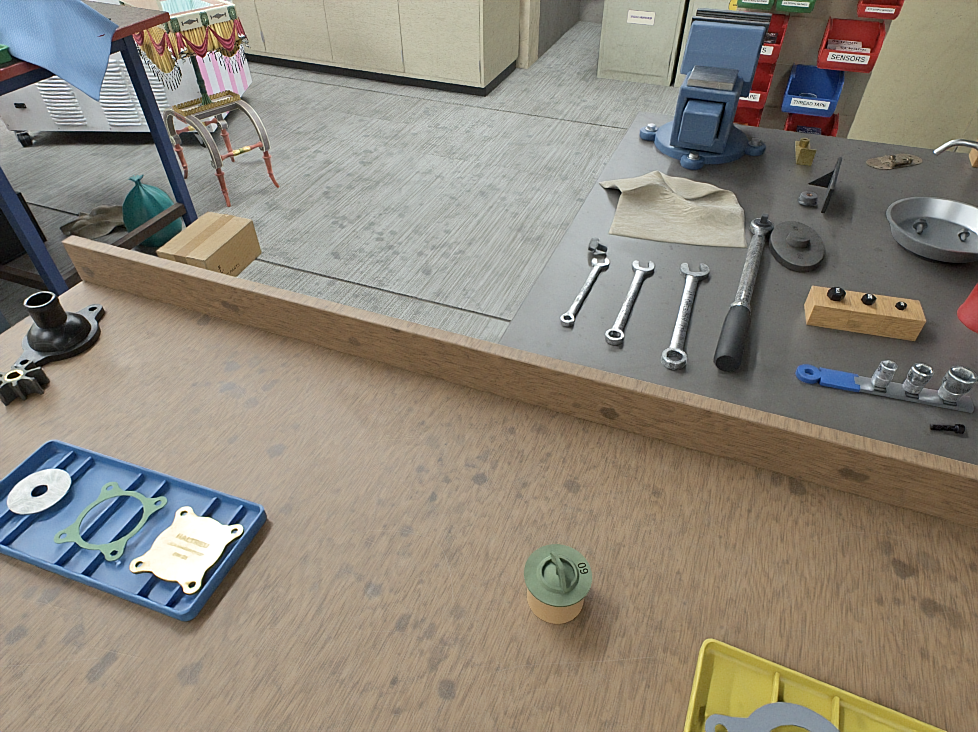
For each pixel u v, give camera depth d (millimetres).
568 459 648
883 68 2886
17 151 3268
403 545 576
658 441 665
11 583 553
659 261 910
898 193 1049
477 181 3037
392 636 516
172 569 544
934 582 550
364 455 653
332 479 631
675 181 1055
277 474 636
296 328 772
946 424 681
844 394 714
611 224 985
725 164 1131
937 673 496
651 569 558
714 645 499
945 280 871
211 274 784
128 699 484
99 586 537
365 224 2751
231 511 599
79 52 1959
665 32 3753
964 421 684
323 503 610
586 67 4187
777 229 950
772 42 1975
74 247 836
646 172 1111
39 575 558
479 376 705
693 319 813
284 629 521
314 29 3907
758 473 634
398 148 3305
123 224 2719
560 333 794
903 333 777
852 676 494
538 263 2528
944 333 790
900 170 1108
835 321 791
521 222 2759
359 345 748
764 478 630
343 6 3749
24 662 505
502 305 2329
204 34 2474
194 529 573
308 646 511
